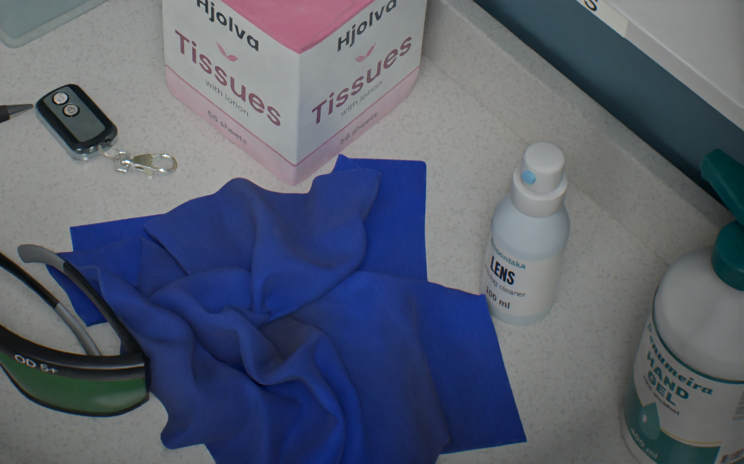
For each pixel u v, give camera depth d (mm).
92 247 1083
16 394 1017
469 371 1033
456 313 1048
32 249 1057
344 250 1060
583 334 1052
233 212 1100
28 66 1178
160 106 1158
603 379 1033
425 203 1110
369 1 1055
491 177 1127
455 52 1160
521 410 1018
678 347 910
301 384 1020
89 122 1135
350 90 1097
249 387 994
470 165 1133
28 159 1128
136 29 1202
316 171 1127
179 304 1014
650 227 1081
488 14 1137
